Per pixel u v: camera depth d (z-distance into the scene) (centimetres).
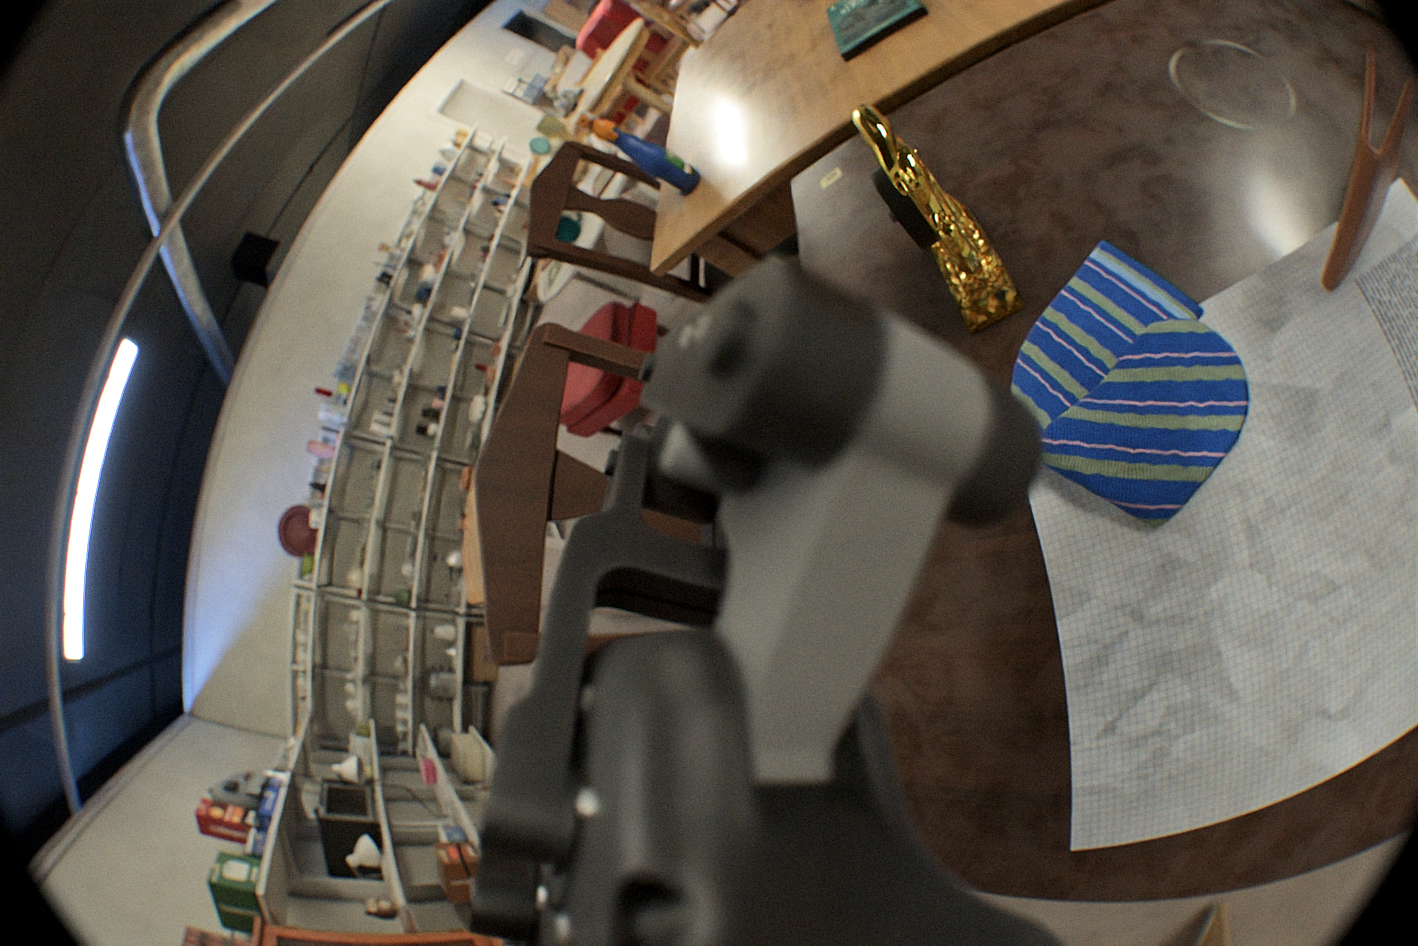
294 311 277.1
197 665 165.0
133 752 91.9
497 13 482.4
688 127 77.5
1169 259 17.8
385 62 398.9
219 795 74.8
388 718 263.0
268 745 175.7
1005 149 28.4
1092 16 19.9
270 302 260.1
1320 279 8.3
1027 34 26.9
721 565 6.6
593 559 5.8
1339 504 7.4
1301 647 7.7
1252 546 12.0
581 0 571.8
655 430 8.3
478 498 47.9
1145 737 13.9
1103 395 20.4
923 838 21.5
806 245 45.2
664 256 68.3
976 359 28.8
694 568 6.4
